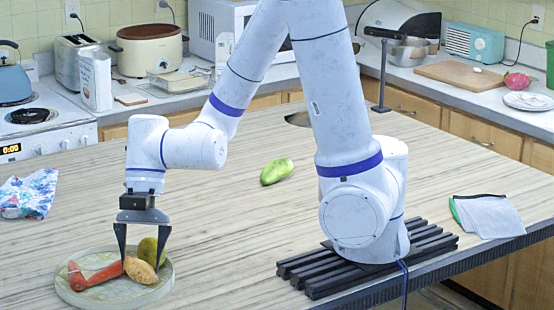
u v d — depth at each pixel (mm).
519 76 3616
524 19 3988
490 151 3141
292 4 1954
